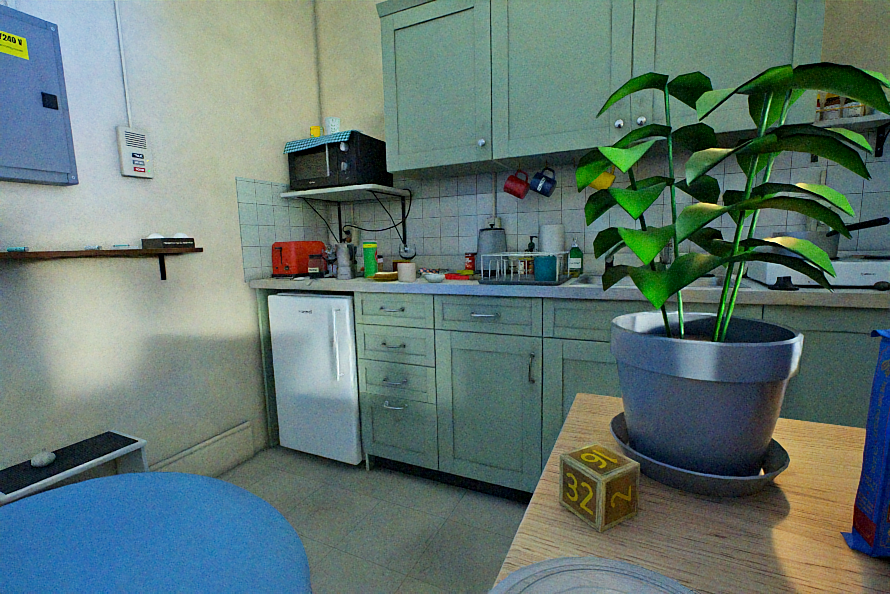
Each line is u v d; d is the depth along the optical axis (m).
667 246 1.480
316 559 1.431
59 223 1.418
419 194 2.314
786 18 1.318
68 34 1.421
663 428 0.268
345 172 2.049
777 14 1.326
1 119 1.211
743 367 0.235
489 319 1.598
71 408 1.466
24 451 1.356
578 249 1.901
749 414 0.245
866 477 0.208
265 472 1.995
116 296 1.581
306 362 2.007
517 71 1.700
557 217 2.006
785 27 1.322
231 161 2.000
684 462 0.264
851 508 0.243
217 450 1.966
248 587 0.544
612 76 1.546
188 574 0.559
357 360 1.949
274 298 2.045
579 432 0.349
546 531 0.232
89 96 1.482
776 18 1.328
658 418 0.269
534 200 2.043
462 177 2.190
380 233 2.460
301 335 1.998
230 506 0.716
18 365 1.336
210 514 0.689
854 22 1.471
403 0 1.849
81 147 1.466
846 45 1.488
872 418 0.203
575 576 0.116
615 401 0.413
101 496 0.743
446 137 1.873
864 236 1.533
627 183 1.854
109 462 1.517
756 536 0.223
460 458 1.737
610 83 1.559
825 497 0.254
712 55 1.413
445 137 1.875
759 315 1.216
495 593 0.113
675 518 0.239
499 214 2.129
